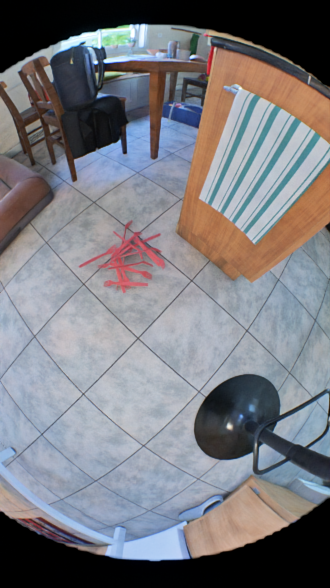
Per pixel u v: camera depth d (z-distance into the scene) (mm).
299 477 536
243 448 643
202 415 702
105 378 746
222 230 691
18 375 717
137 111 1406
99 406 709
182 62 429
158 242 929
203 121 371
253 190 399
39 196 882
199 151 473
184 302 850
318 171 229
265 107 200
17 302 818
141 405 719
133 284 838
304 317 848
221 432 665
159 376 758
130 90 1147
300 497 321
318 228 369
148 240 925
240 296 868
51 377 731
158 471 621
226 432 660
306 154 222
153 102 695
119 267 846
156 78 528
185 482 599
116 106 696
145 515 509
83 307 827
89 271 876
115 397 725
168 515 511
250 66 137
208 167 504
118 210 980
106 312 825
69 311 819
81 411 696
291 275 914
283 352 795
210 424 685
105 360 768
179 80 1616
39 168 1106
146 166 1096
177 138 1228
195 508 517
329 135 164
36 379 721
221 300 859
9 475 377
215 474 612
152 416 706
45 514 402
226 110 300
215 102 296
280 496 345
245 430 610
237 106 236
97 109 664
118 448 653
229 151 354
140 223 958
